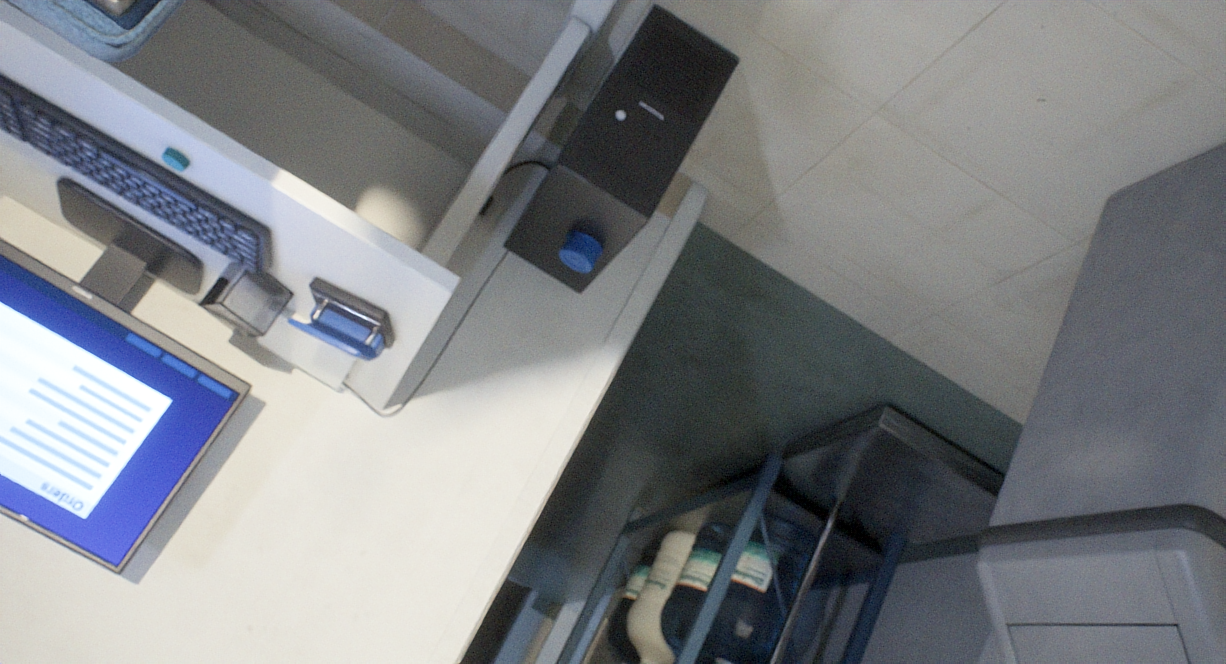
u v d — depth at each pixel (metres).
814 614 3.574
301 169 1.859
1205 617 1.208
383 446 1.933
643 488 4.101
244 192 1.375
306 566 1.841
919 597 3.061
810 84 1.875
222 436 1.859
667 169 1.785
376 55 2.141
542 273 2.116
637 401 3.414
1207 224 1.508
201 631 1.768
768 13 1.782
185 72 1.847
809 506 3.488
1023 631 1.444
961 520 2.856
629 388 3.356
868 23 1.705
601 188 1.739
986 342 2.280
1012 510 1.506
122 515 1.621
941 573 3.029
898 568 3.254
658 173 1.778
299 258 1.484
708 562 3.527
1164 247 1.559
